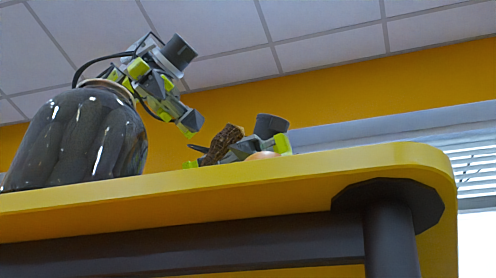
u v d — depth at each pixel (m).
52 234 0.486
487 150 2.352
